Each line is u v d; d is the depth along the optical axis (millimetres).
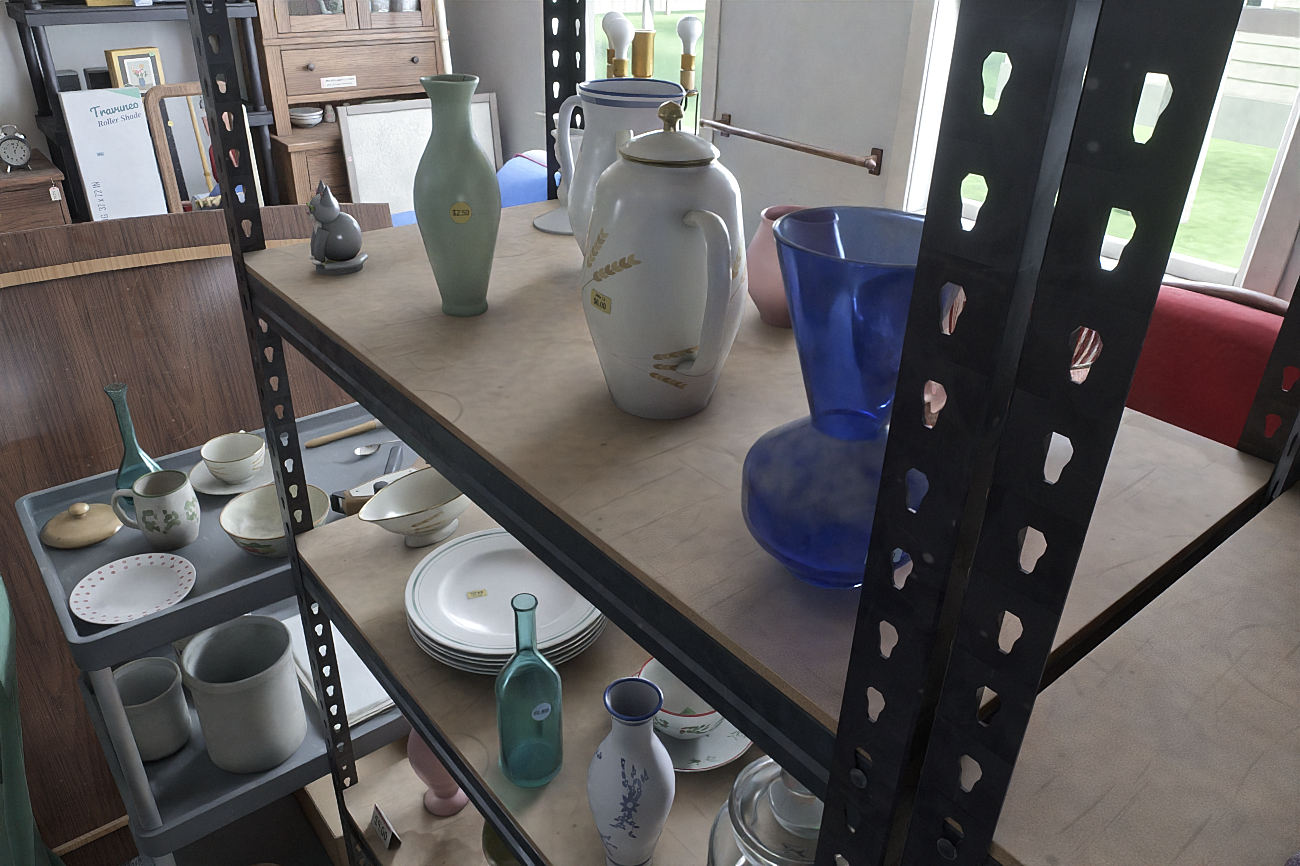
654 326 658
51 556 1334
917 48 2509
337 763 1429
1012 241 307
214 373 1801
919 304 343
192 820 1341
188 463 1554
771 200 3100
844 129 2789
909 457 368
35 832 1393
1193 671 488
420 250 1067
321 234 966
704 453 676
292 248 1062
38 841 1379
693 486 637
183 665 1376
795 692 471
